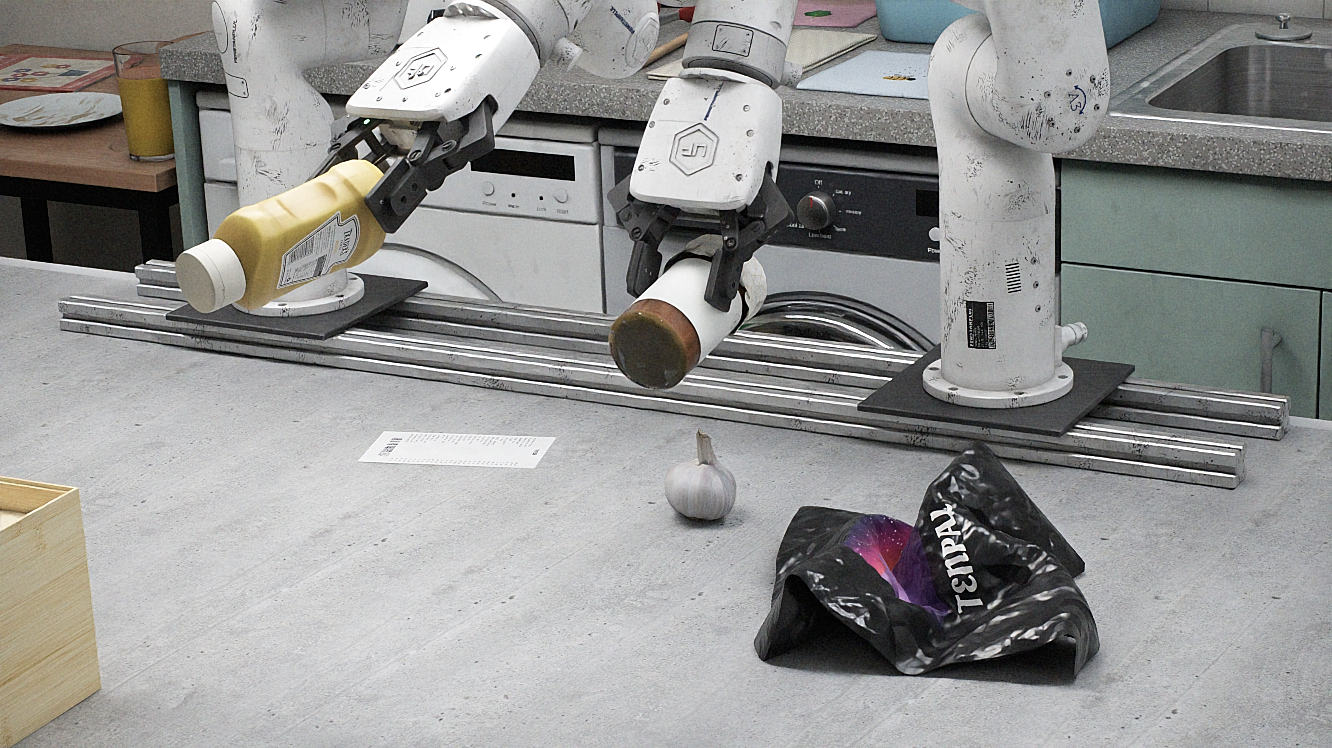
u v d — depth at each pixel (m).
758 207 2.224
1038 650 2.074
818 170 3.475
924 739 1.948
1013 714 1.978
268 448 2.535
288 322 2.753
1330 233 3.189
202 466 2.499
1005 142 2.419
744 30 2.211
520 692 2.043
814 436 2.508
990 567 2.109
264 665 2.104
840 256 3.499
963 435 2.455
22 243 4.893
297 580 2.251
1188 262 3.277
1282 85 3.611
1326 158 3.145
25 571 1.986
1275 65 3.610
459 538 2.320
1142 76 3.472
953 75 2.388
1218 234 3.250
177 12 4.598
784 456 2.465
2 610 1.968
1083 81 2.317
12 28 4.765
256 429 2.583
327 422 2.593
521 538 2.315
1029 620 2.038
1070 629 2.009
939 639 2.086
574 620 2.158
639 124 3.610
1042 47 2.294
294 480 2.458
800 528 2.234
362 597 2.215
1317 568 2.193
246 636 2.154
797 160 3.486
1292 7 3.747
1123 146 3.250
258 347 2.771
